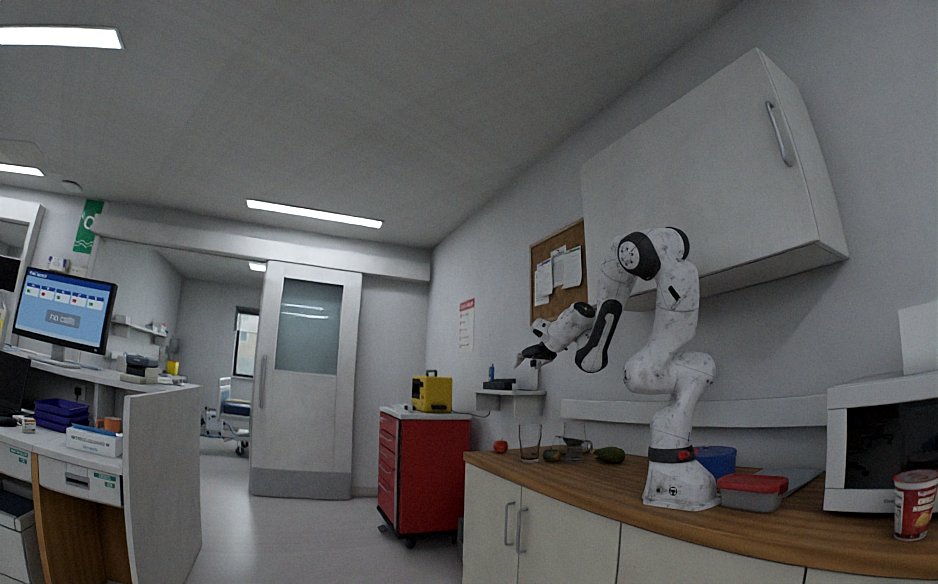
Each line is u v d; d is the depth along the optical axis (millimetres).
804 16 996
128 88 1730
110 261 3388
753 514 656
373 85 1950
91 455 953
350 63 1785
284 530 2421
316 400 3535
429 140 2452
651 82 1747
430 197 3240
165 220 3411
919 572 243
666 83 1655
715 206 1058
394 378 4028
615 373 1752
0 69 1235
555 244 2327
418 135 2400
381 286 4216
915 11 606
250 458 3172
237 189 3075
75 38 1256
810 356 958
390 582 1881
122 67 1562
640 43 1586
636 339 1671
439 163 2722
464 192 3141
